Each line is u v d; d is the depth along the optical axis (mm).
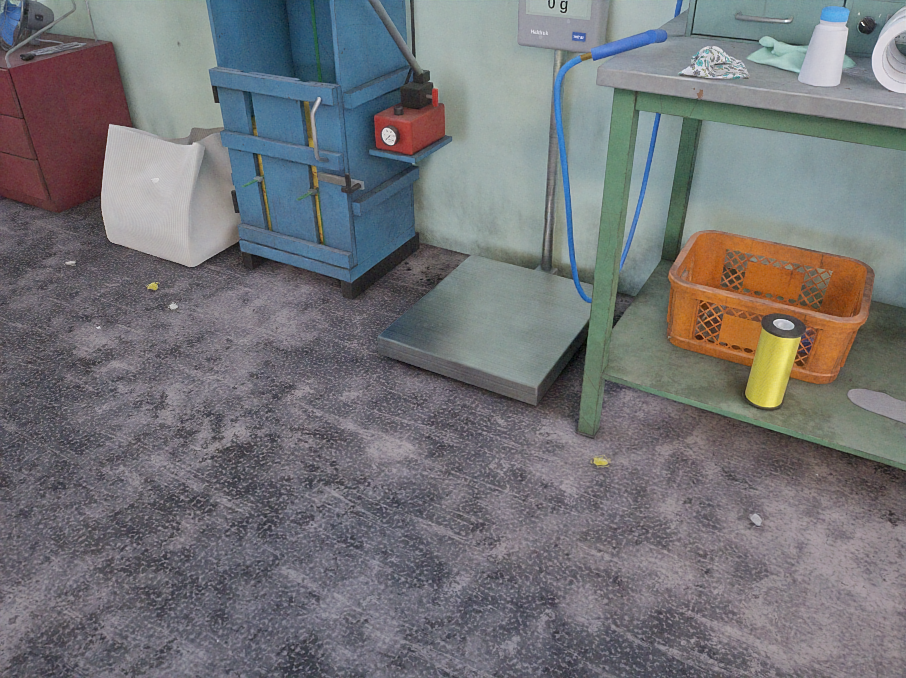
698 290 1561
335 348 2013
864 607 1322
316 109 1900
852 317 1459
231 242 2500
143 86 2823
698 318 1731
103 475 1620
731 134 1855
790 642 1267
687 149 1843
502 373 1779
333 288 2279
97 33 2804
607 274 1472
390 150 2015
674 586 1366
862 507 1519
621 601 1341
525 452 1668
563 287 2111
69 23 2854
